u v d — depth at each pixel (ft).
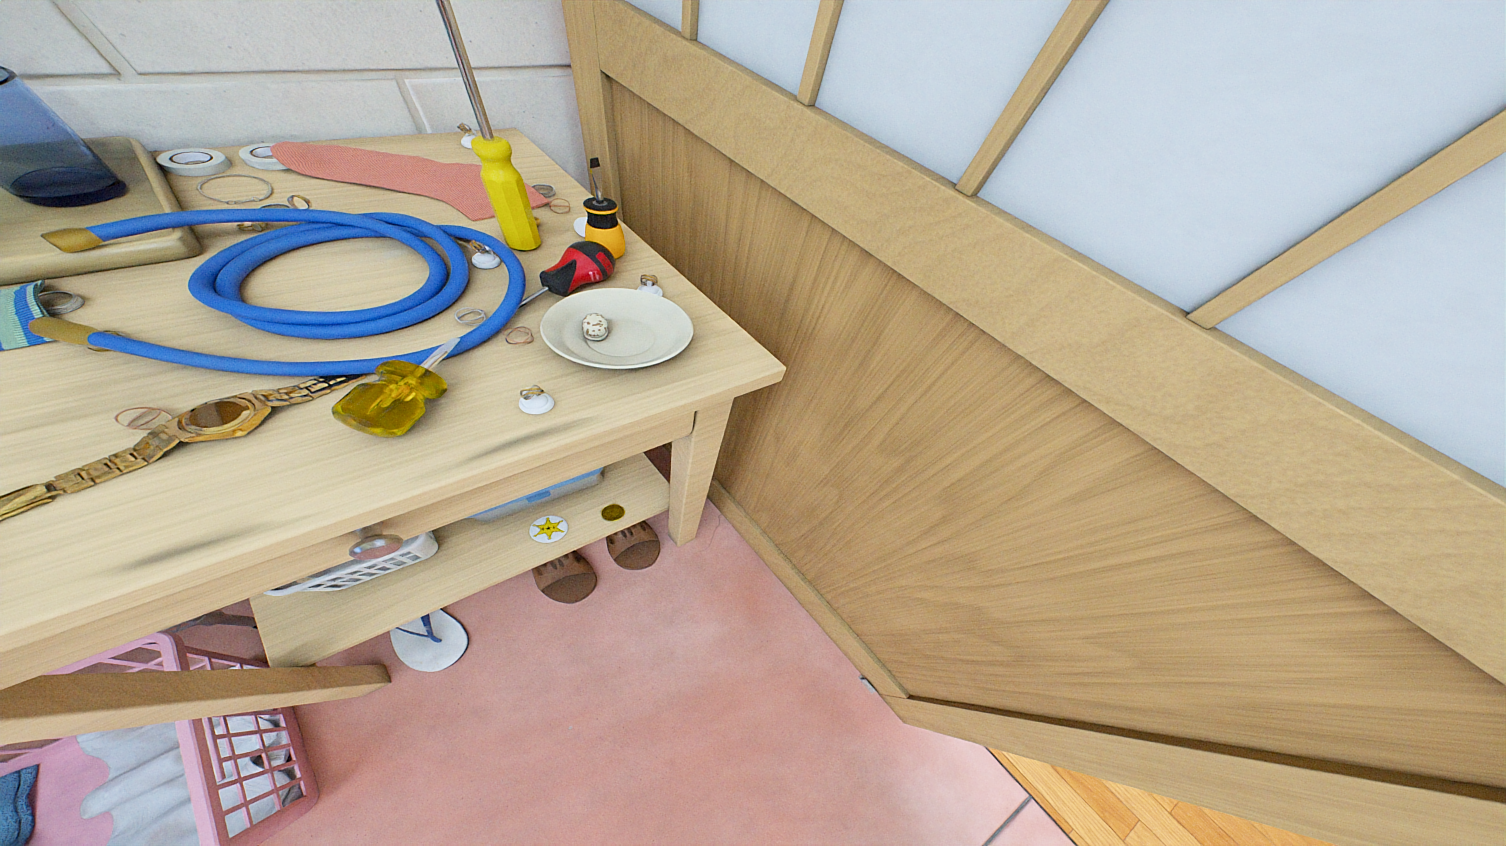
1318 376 0.674
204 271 1.133
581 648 2.828
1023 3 0.704
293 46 1.446
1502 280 0.520
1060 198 0.801
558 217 1.565
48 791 2.150
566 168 2.186
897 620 2.186
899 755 2.731
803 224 1.290
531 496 2.403
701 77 1.245
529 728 2.557
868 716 2.830
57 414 0.915
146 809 2.139
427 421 1.025
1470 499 0.598
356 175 1.528
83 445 0.886
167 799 2.165
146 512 0.832
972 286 0.968
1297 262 0.613
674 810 2.437
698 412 1.473
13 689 1.110
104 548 0.788
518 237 1.370
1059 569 1.242
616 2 1.349
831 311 1.392
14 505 0.798
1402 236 0.556
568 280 1.282
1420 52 0.487
